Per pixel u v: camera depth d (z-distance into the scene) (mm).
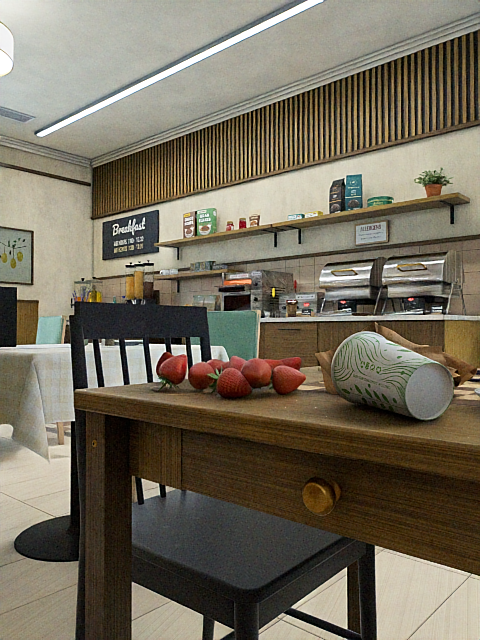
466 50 3648
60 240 6334
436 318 3077
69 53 4055
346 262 3813
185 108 5073
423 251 3825
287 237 4652
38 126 5516
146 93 4748
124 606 716
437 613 1536
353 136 4222
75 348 1048
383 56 4020
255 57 4121
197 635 1429
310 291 4468
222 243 5173
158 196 5793
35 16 3574
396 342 670
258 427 507
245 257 4973
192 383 708
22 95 4783
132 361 1820
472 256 3599
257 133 4884
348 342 561
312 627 1465
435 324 3092
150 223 5874
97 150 6264
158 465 680
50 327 3884
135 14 3553
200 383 702
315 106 4450
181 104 4983
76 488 2088
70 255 6430
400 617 1515
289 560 845
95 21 3633
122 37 3834
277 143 4713
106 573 696
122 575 714
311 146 4472
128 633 720
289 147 4640
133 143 6026
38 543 2008
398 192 3973
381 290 3750
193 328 1311
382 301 4032
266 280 4252
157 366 742
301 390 710
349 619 1226
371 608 1045
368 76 4127
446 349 3084
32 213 6078
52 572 1800
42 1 3410
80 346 1051
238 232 4701
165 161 5724
